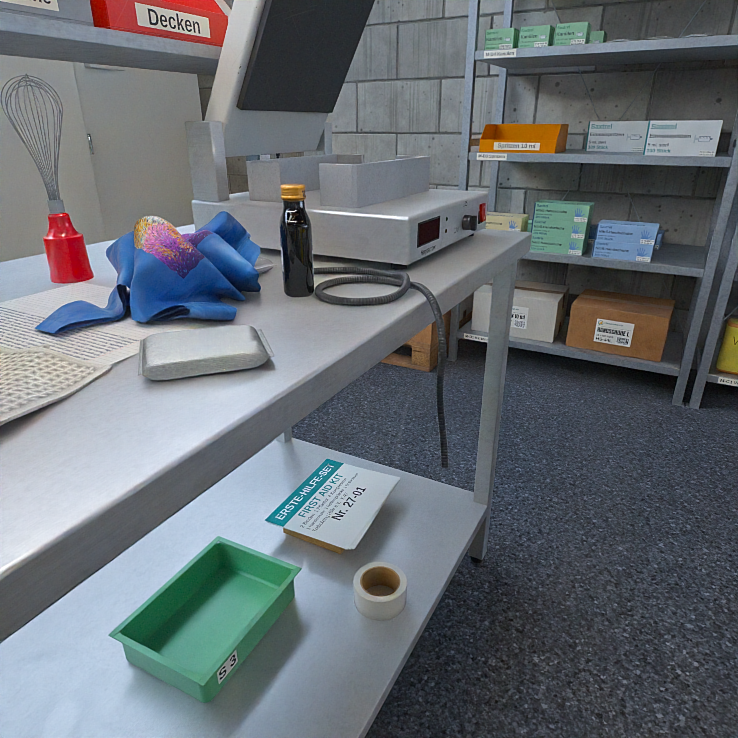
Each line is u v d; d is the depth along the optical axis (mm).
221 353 502
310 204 942
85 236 2936
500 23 2622
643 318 2328
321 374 523
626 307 2407
